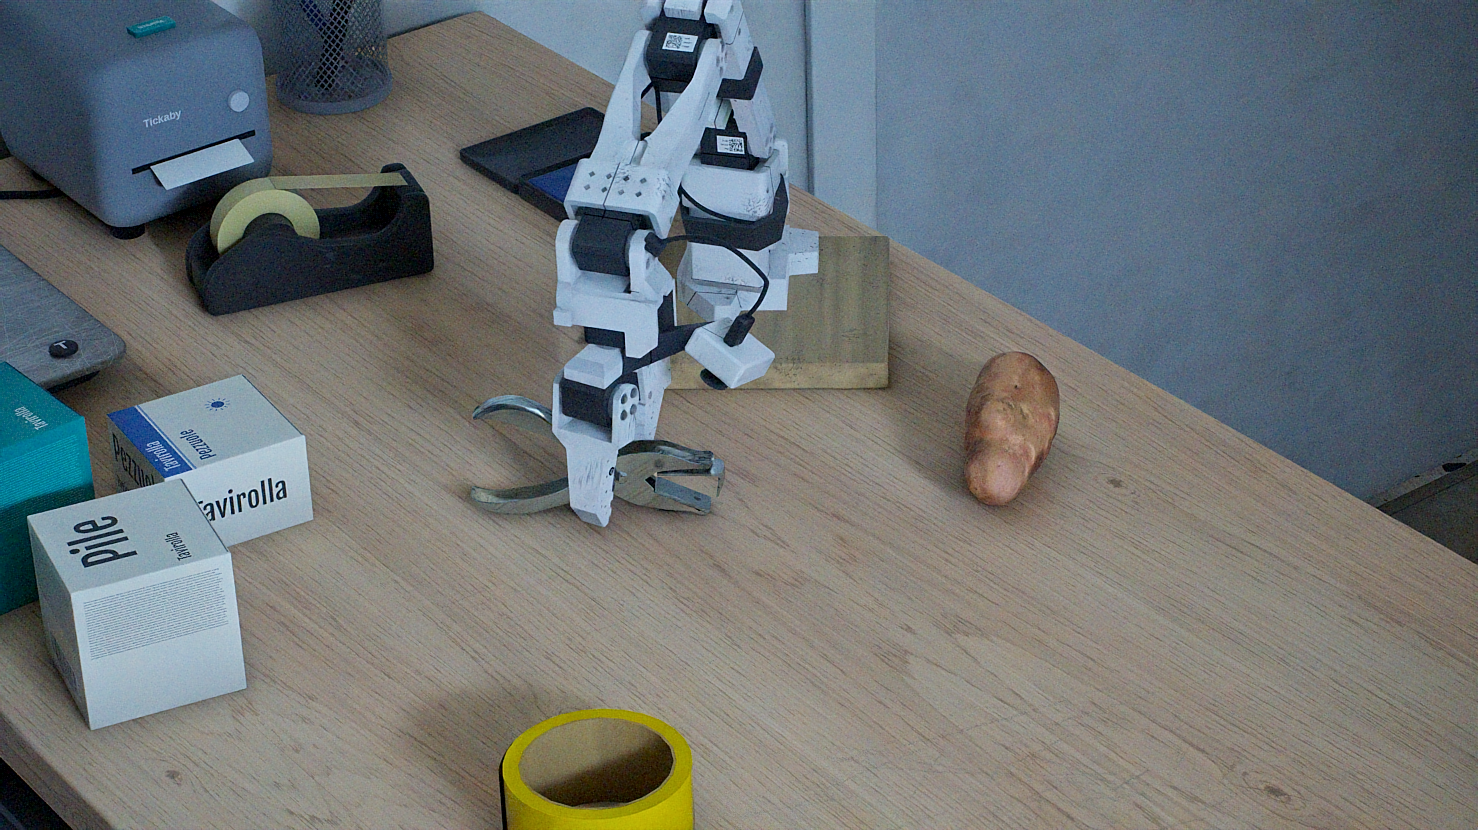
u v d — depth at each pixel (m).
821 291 2.174
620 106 1.949
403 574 1.940
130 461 1.975
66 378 2.104
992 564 1.932
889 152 3.042
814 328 2.133
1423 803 1.732
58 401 1.916
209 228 2.227
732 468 2.028
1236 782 1.752
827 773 1.768
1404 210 3.513
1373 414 3.617
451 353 2.156
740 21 1.987
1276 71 3.310
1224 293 3.394
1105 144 3.206
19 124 2.337
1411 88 3.443
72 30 2.276
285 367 2.147
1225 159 3.316
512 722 1.814
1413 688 1.818
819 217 2.301
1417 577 1.908
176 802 1.762
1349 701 1.809
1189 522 1.963
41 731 1.819
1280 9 3.278
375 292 2.228
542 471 2.031
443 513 1.994
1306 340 3.501
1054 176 3.182
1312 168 3.399
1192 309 3.374
